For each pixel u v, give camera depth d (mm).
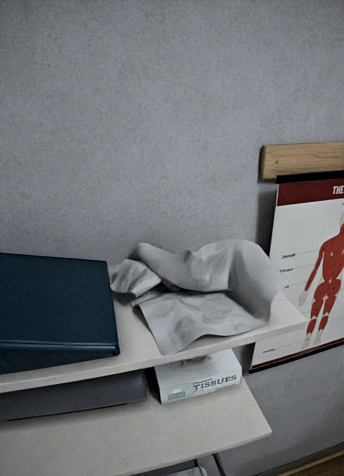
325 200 649
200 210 636
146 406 717
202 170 595
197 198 621
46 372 401
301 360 1005
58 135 501
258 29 491
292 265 715
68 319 438
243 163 609
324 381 1130
